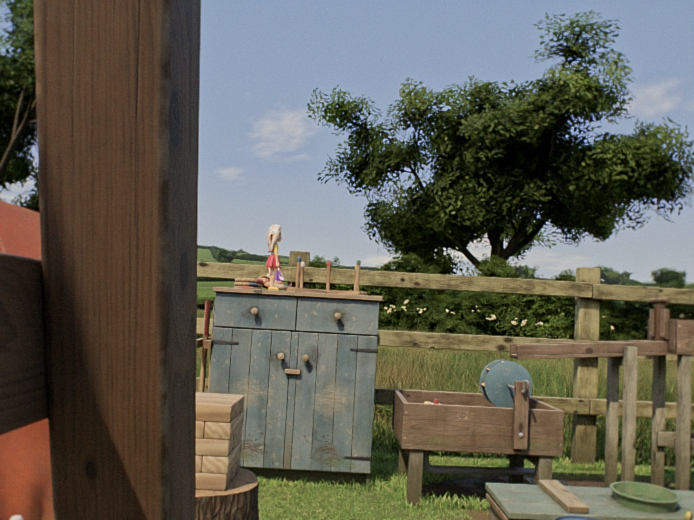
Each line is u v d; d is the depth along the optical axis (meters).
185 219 0.338
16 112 17.343
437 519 2.367
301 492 2.628
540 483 1.827
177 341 0.335
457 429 2.548
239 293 2.942
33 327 0.304
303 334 2.792
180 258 0.332
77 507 0.332
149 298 0.310
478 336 3.367
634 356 2.716
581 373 3.398
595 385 3.394
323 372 2.778
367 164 19.758
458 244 17.936
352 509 2.428
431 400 2.998
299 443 2.748
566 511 1.613
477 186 17.599
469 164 16.568
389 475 2.907
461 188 16.530
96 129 0.294
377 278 3.386
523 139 15.243
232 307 2.797
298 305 2.803
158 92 0.291
